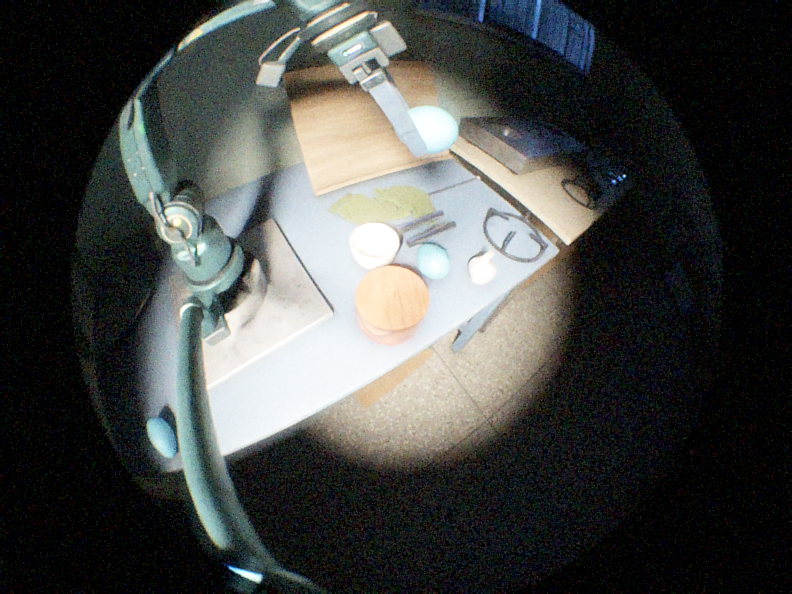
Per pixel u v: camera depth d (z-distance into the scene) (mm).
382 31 148
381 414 1026
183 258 274
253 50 358
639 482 671
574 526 644
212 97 396
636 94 1140
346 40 141
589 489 783
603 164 1068
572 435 984
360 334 430
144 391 298
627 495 644
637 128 1475
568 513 717
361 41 141
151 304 401
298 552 596
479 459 934
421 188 669
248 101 474
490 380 1145
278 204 592
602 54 783
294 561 551
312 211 584
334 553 628
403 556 650
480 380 1143
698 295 1194
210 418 111
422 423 1017
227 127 493
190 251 264
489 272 478
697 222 1101
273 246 496
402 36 524
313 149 559
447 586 505
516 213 659
